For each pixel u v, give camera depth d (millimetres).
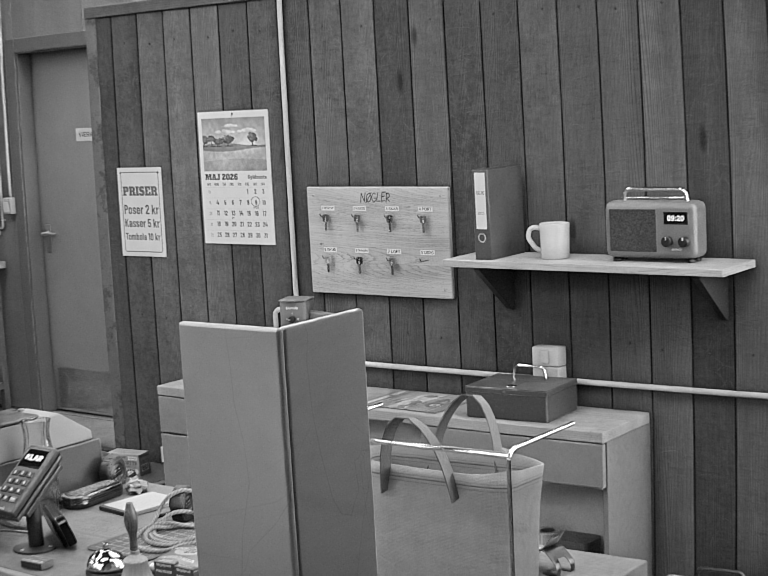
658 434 4224
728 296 4042
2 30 8800
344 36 4678
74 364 8954
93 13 5306
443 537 2628
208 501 406
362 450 412
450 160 4513
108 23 5276
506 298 4411
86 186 8686
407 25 4536
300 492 392
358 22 4640
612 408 4305
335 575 405
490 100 4400
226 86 4991
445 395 4585
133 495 3494
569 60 4230
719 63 3964
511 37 4329
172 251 5236
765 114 3907
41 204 8940
